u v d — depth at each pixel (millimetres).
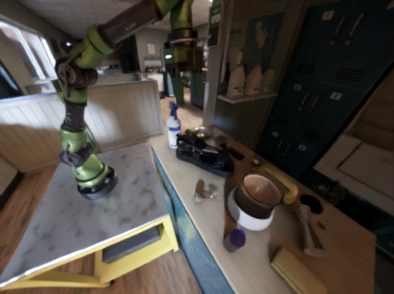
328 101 887
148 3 202
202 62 266
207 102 899
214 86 783
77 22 3669
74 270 764
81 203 475
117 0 2515
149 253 741
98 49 239
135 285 736
